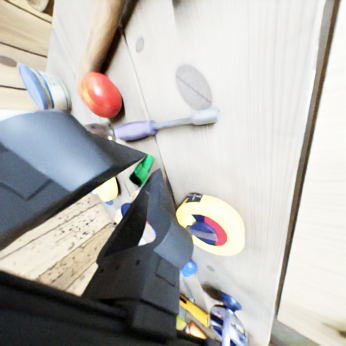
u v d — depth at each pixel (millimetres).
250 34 89
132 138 197
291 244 275
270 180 126
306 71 83
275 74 91
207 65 112
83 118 300
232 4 88
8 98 372
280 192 126
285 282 331
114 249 59
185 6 103
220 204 163
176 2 105
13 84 380
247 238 178
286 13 77
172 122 143
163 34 121
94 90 148
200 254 276
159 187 73
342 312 277
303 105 90
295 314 364
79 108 289
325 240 231
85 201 547
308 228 239
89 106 168
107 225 631
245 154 128
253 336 311
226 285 272
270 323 242
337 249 227
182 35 113
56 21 199
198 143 153
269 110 102
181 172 193
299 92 89
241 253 199
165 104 155
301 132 98
